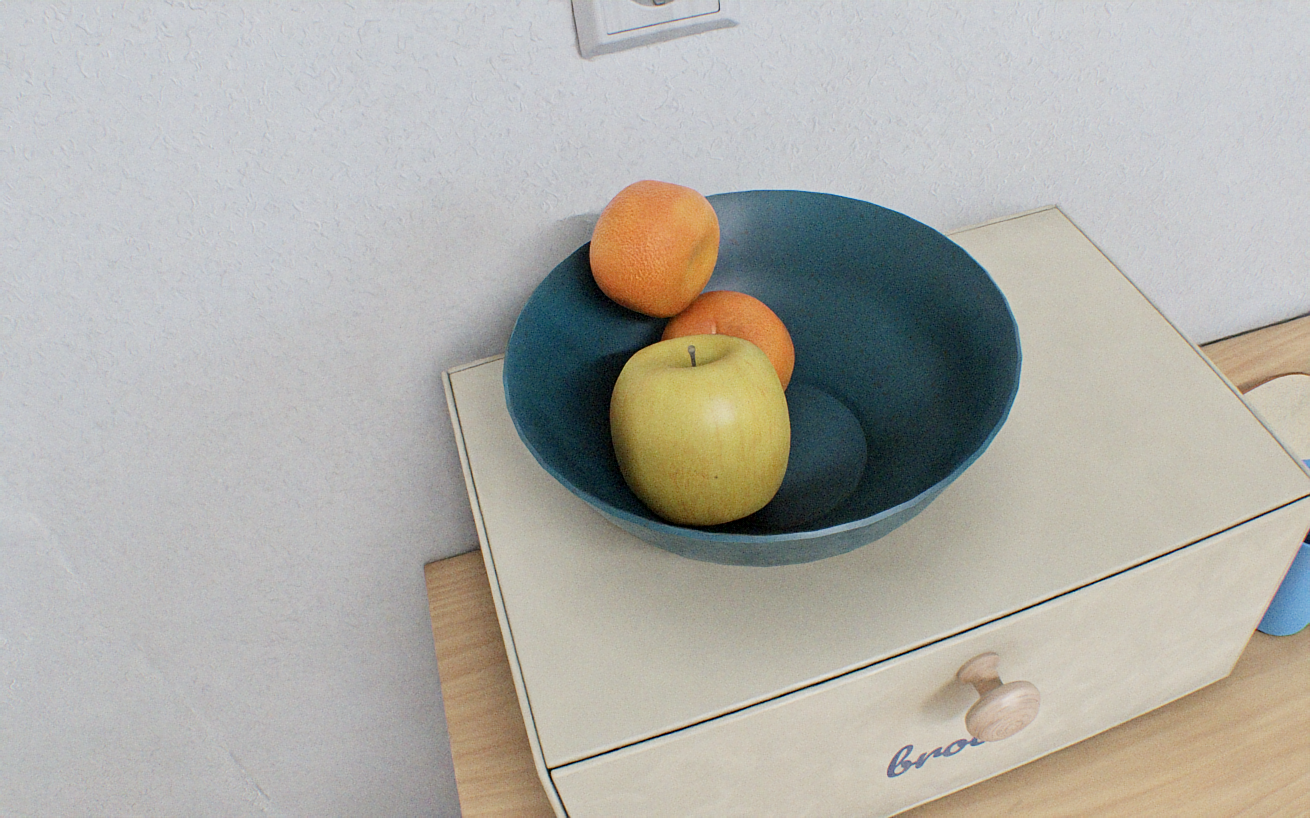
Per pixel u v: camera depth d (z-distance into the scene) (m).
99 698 0.744
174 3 0.431
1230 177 0.664
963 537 0.459
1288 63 0.606
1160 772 0.538
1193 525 0.446
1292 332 0.755
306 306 0.562
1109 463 0.476
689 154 0.557
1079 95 0.589
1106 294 0.556
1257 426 0.479
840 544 0.396
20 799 0.812
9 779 0.789
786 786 0.471
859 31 0.529
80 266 0.506
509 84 0.504
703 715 0.416
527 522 0.494
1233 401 0.492
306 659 0.769
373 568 0.719
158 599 0.687
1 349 0.524
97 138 0.463
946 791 0.537
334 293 0.561
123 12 0.427
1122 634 0.471
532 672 0.438
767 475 0.433
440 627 0.666
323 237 0.536
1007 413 0.404
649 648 0.440
